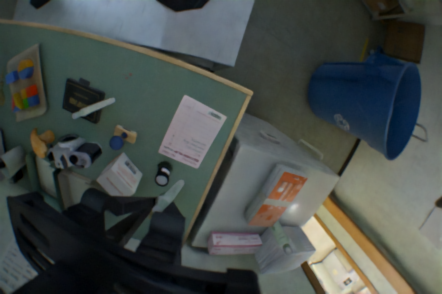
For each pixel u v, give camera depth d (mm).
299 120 1347
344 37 1140
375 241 974
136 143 332
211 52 471
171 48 439
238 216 488
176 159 368
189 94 323
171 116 330
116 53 253
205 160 386
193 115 340
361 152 1546
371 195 1261
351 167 1620
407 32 944
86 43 222
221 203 450
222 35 457
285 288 467
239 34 466
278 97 1226
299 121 1351
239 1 421
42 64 193
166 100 316
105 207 73
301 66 1169
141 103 305
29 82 183
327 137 1503
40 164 265
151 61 279
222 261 528
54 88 228
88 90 247
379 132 632
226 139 378
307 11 998
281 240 436
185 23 418
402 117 794
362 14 1072
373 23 1130
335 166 1712
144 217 121
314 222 2110
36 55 167
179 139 352
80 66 236
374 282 765
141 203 116
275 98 1223
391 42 1156
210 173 403
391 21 1014
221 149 385
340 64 989
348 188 1565
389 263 671
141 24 384
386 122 562
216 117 353
